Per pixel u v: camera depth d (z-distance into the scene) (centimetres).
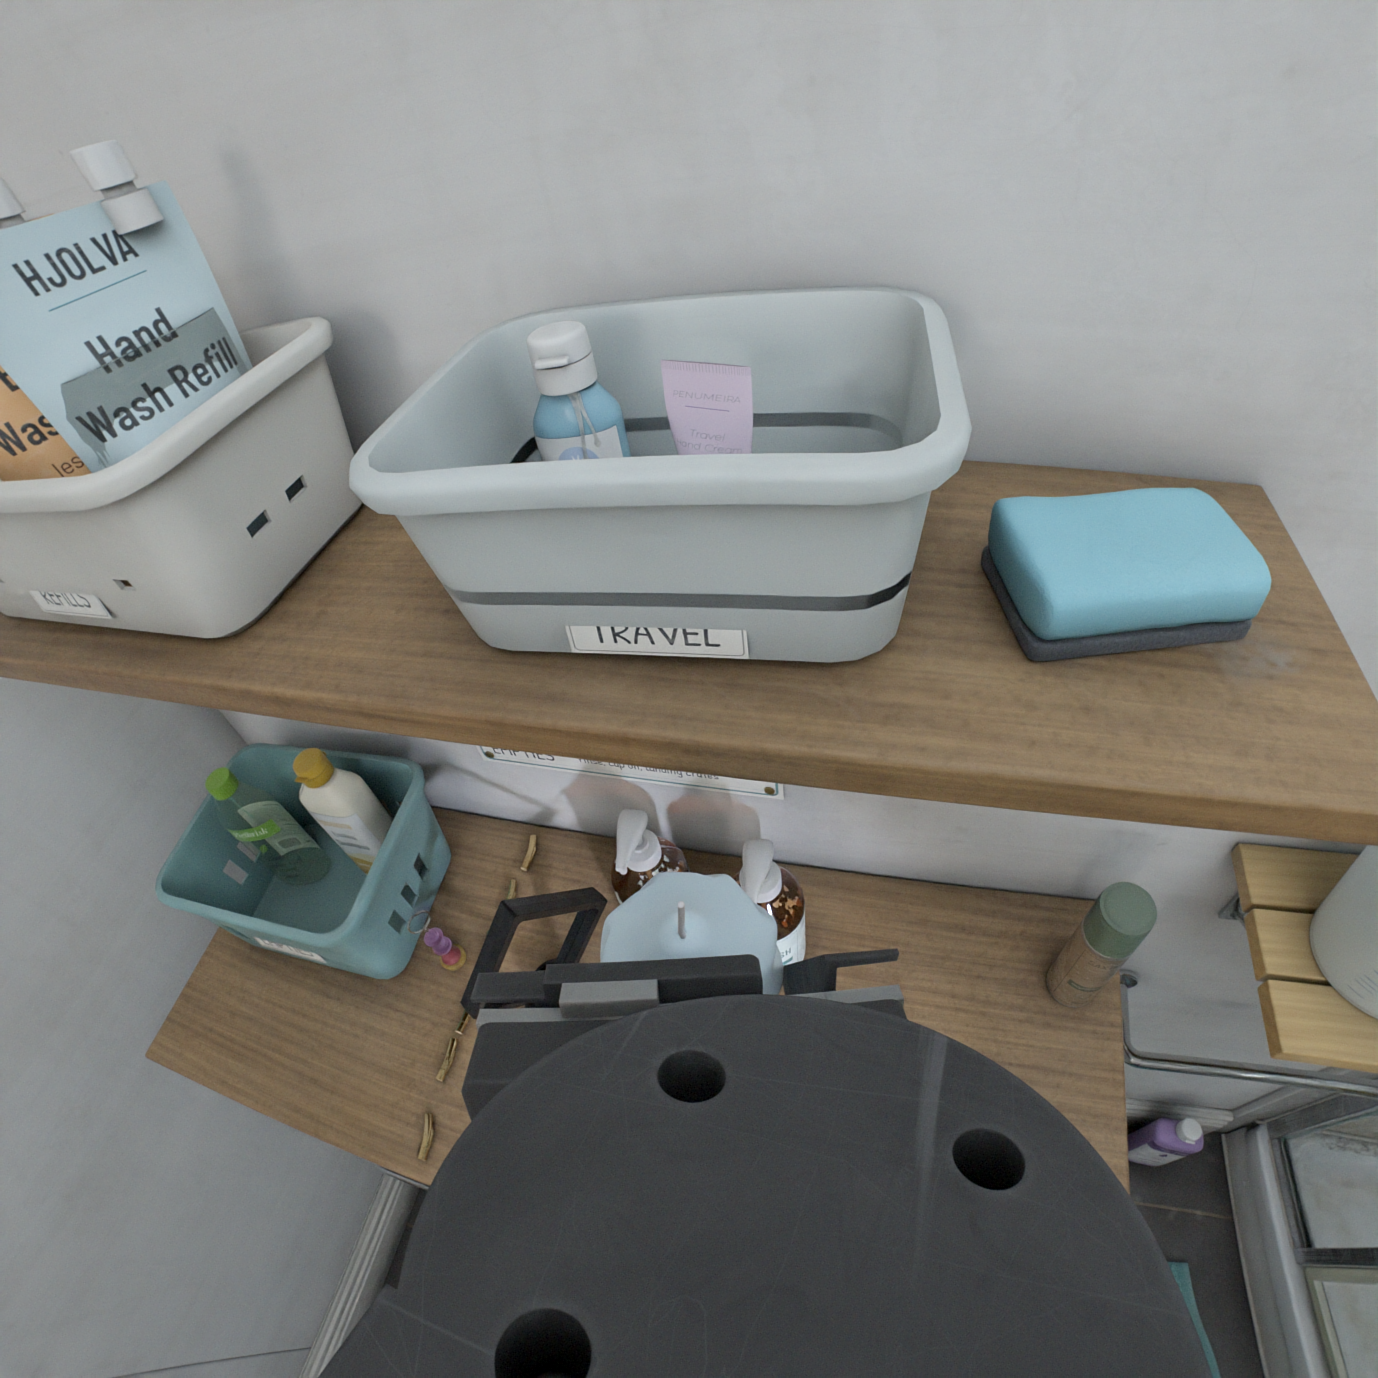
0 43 29.8
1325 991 43.0
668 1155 5.7
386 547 37.9
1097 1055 53.8
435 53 26.6
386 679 30.5
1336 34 19.9
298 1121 59.2
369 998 67.1
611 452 30.5
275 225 34.1
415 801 66.3
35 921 59.3
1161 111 22.4
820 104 25.3
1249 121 21.9
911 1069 6.6
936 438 19.3
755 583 23.9
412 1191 122.2
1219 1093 96.8
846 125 25.6
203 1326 78.5
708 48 24.6
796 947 58.7
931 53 23.0
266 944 67.3
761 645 26.4
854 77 24.3
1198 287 26.3
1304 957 44.8
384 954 64.4
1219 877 56.2
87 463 30.1
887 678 26.3
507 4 24.8
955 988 60.1
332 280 36.1
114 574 31.6
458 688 29.4
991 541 27.9
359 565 37.1
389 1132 58.0
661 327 31.3
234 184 32.7
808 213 28.8
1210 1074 64.9
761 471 19.4
